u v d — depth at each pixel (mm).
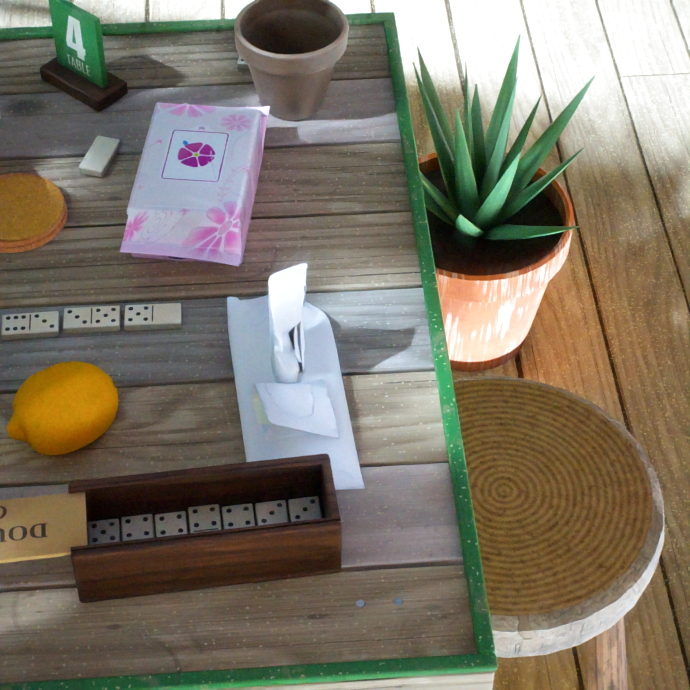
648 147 2834
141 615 1306
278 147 1699
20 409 1377
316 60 1642
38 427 1369
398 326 1521
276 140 1700
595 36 3048
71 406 1372
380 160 1680
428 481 1398
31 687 1252
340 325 1522
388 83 1764
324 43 1715
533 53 3019
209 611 1309
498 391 1841
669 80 2960
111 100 1732
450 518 1372
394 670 1263
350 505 1381
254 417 1424
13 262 1576
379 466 1418
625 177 2781
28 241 1582
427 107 2275
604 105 2911
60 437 1374
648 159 2813
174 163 1576
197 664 1276
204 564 1298
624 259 2647
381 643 1290
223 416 1446
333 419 1406
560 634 1649
